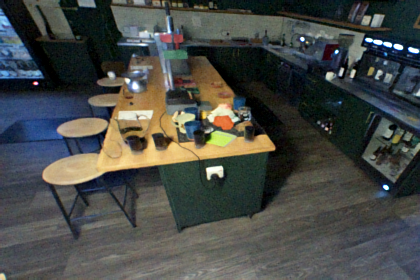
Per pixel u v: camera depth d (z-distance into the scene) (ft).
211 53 14.520
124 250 5.425
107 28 13.509
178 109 5.499
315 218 6.631
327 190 7.668
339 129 9.384
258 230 6.150
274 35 16.882
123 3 12.719
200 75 8.451
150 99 6.294
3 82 12.172
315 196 7.390
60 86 13.615
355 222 6.609
